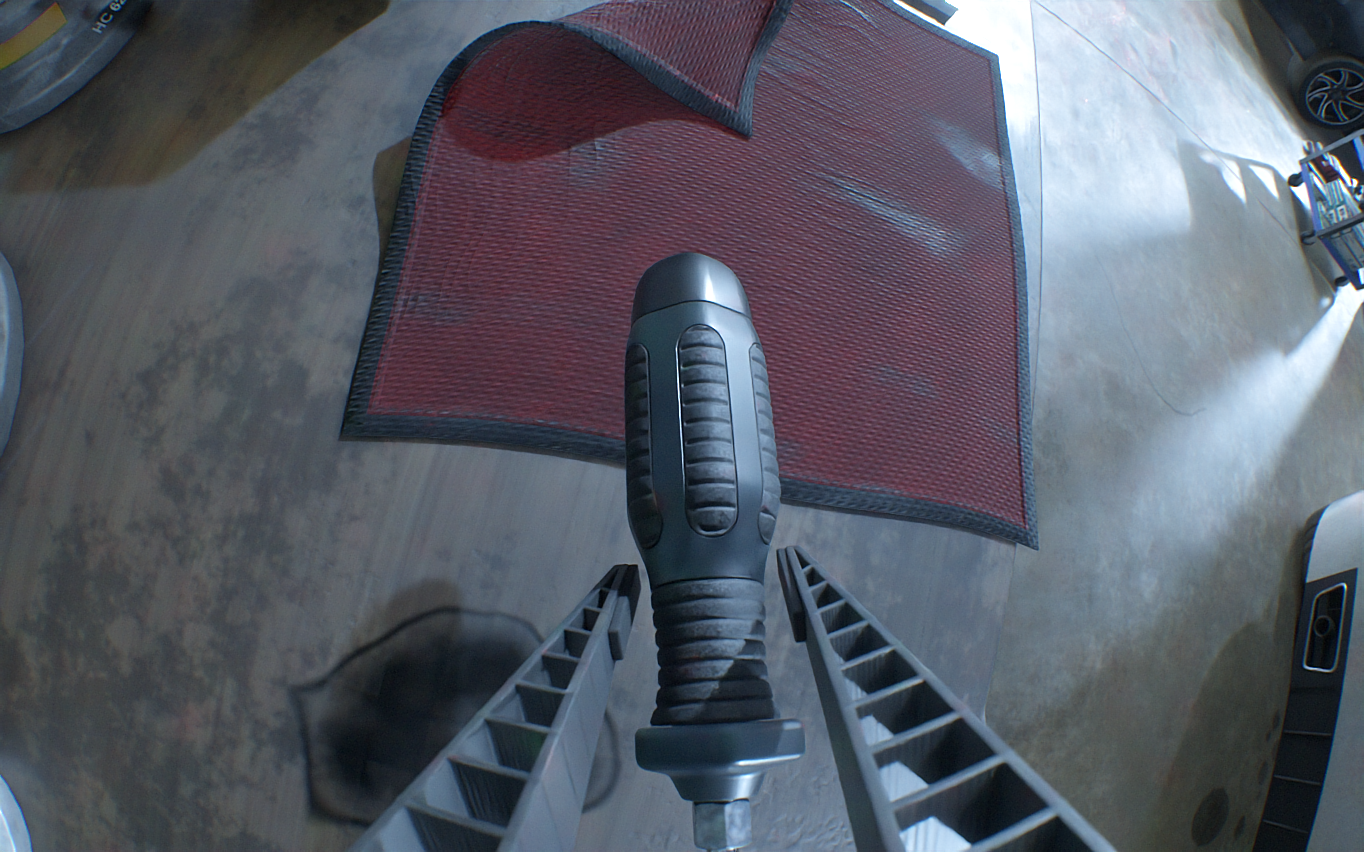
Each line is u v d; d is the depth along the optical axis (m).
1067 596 1.388
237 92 0.189
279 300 0.186
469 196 0.206
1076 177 1.653
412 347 0.195
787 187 0.245
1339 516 1.239
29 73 0.145
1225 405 1.739
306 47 0.199
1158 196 1.802
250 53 0.192
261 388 0.180
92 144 0.168
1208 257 1.855
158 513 0.164
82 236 0.165
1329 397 2.117
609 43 0.202
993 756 0.060
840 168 0.254
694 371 0.130
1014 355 0.265
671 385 0.131
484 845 0.058
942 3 0.293
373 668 0.178
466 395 0.198
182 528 0.166
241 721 0.163
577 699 0.086
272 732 0.165
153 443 0.167
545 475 0.203
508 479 0.199
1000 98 0.296
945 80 0.285
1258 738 1.617
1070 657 1.367
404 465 0.191
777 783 0.208
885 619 0.229
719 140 0.239
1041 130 1.642
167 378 0.171
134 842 0.142
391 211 0.200
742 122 0.241
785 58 0.256
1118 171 1.741
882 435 0.238
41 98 0.153
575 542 0.202
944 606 0.237
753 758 0.104
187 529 0.167
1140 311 1.643
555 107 0.221
